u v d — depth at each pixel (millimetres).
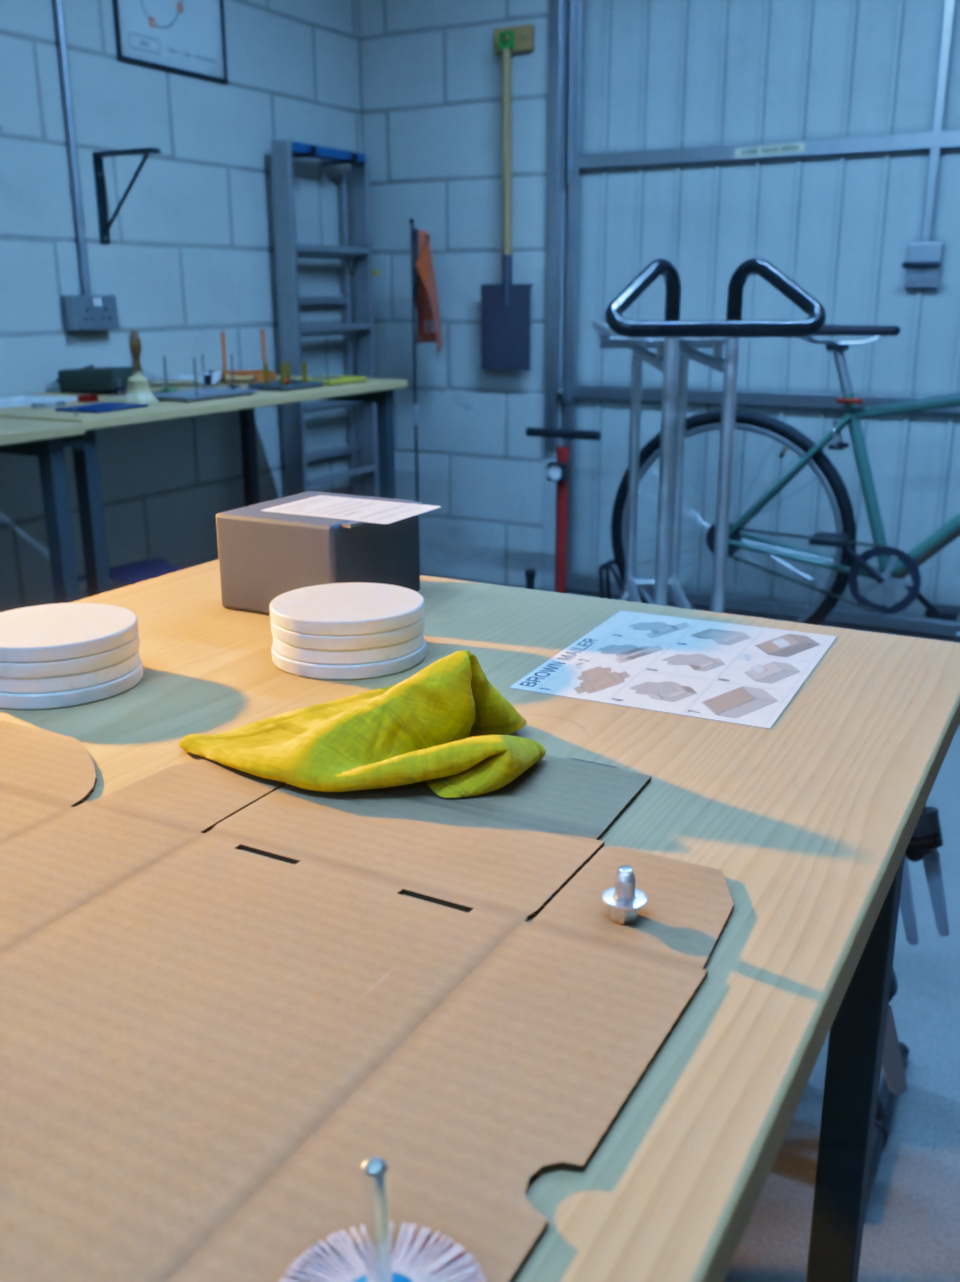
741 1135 335
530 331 3747
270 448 3728
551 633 829
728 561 3732
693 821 534
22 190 2783
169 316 3262
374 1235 258
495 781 550
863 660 764
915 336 3291
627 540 3006
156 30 3073
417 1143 328
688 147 3464
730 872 487
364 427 4050
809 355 3449
